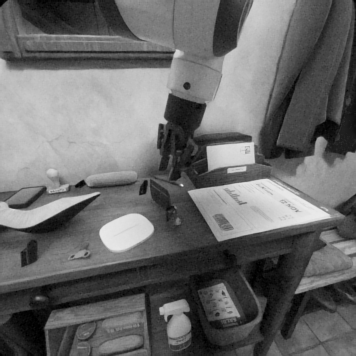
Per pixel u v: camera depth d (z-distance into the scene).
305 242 0.431
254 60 0.554
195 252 0.327
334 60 0.427
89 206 0.464
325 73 0.440
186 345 0.636
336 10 0.403
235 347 0.643
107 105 0.521
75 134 0.534
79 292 0.359
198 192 0.504
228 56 0.533
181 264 0.388
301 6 0.446
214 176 0.526
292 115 0.519
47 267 0.293
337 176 0.851
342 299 0.817
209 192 0.501
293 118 0.519
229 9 0.169
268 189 0.505
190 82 0.277
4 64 0.434
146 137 0.584
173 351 0.638
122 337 0.645
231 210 0.419
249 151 0.566
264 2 0.494
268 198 0.463
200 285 0.860
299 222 0.370
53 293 0.346
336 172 0.837
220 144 0.579
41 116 0.496
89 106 0.512
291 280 0.496
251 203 0.443
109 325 0.681
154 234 0.359
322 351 0.763
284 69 0.501
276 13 0.512
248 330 0.619
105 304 0.606
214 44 0.194
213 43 0.192
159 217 0.411
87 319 0.566
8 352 0.435
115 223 0.386
